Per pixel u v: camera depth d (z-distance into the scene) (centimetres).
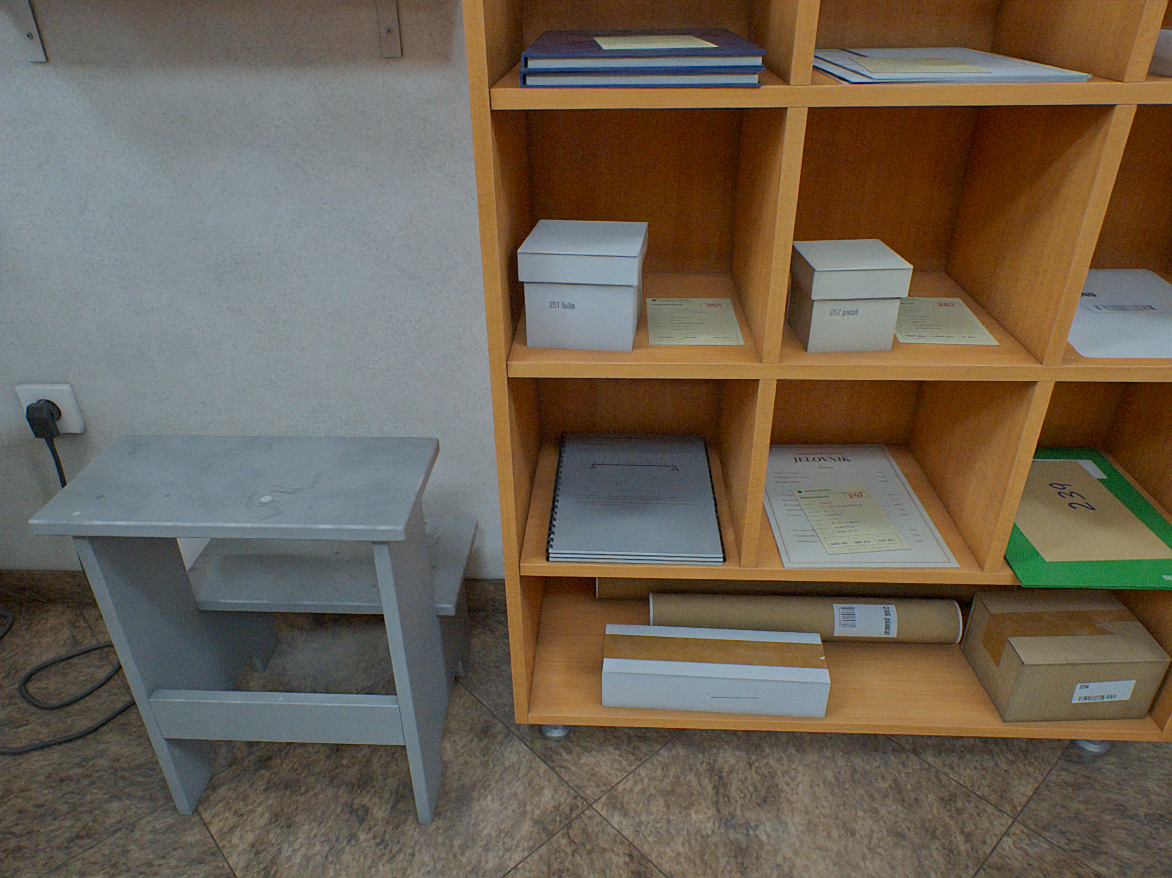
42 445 136.2
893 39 99.0
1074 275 81.2
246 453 98.6
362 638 142.8
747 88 74.3
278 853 108.2
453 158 110.4
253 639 131.9
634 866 105.9
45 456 137.2
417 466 95.4
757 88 74.3
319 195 113.7
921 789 115.1
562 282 87.5
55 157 112.9
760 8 90.5
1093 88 72.9
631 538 103.3
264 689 133.0
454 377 126.4
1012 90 73.3
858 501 112.4
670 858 106.7
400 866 106.3
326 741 104.6
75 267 120.6
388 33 102.9
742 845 108.2
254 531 86.2
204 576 118.4
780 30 78.8
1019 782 115.8
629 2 98.4
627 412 125.4
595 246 87.3
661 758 120.2
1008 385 93.4
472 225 114.7
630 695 114.0
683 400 124.0
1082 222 78.8
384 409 129.7
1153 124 102.2
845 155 105.7
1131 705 110.8
